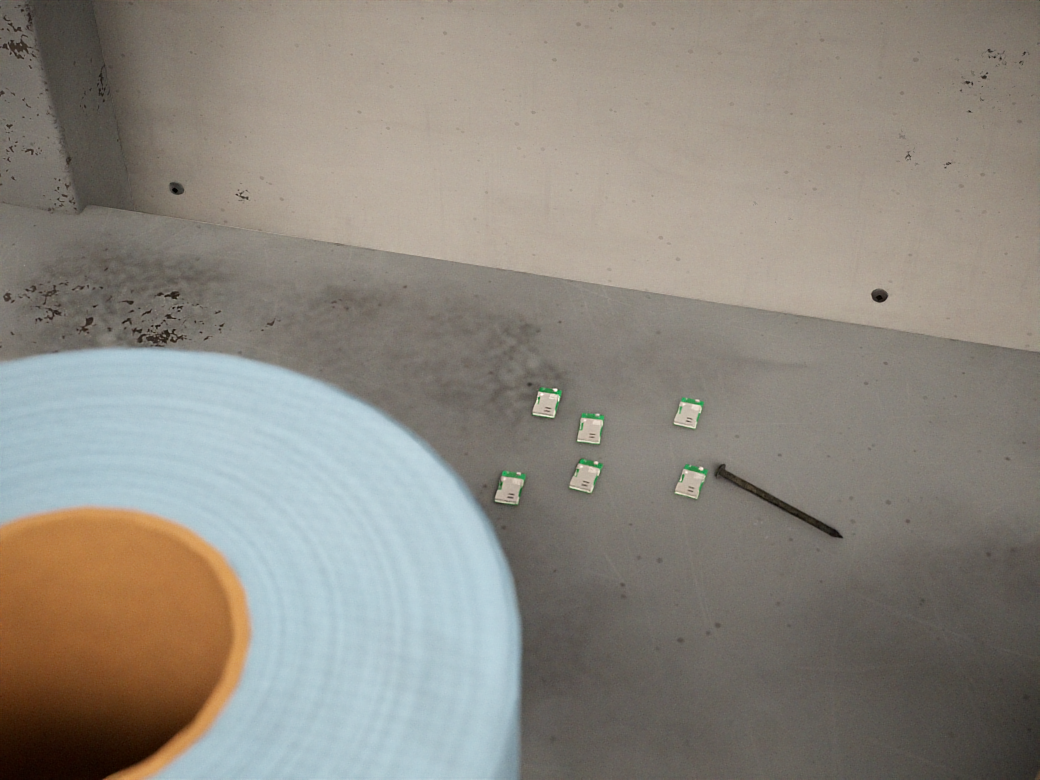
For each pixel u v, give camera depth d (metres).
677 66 0.669
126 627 0.311
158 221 0.681
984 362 0.619
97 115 0.685
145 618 0.308
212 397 0.312
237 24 0.707
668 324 0.634
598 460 0.578
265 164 0.759
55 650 0.311
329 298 0.644
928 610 0.528
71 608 0.304
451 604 0.274
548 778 0.479
